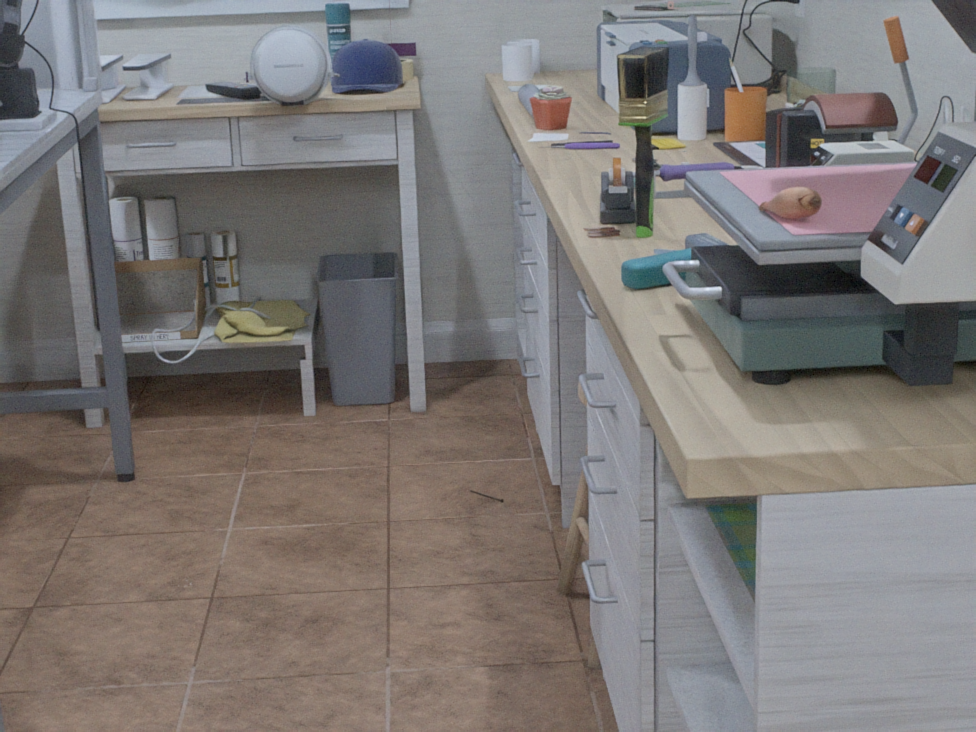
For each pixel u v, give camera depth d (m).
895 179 1.679
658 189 2.500
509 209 4.322
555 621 2.828
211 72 4.171
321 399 4.127
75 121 2.866
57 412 4.094
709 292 1.557
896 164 1.767
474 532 3.234
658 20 3.532
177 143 3.775
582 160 2.792
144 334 3.943
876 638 1.380
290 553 3.161
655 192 2.425
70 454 3.777
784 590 1.362
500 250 4.353
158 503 3.449
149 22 4.126
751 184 1.678
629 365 1.644
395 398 4.115
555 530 3.231
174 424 3.969
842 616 1.372
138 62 3.861
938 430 1.367
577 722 2.483
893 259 1.330
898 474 1.337
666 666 1.982
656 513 1.939
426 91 4.217
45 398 3.510
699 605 1.960
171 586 3.027
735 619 1.608
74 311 3.876
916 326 1.393
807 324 1.494
